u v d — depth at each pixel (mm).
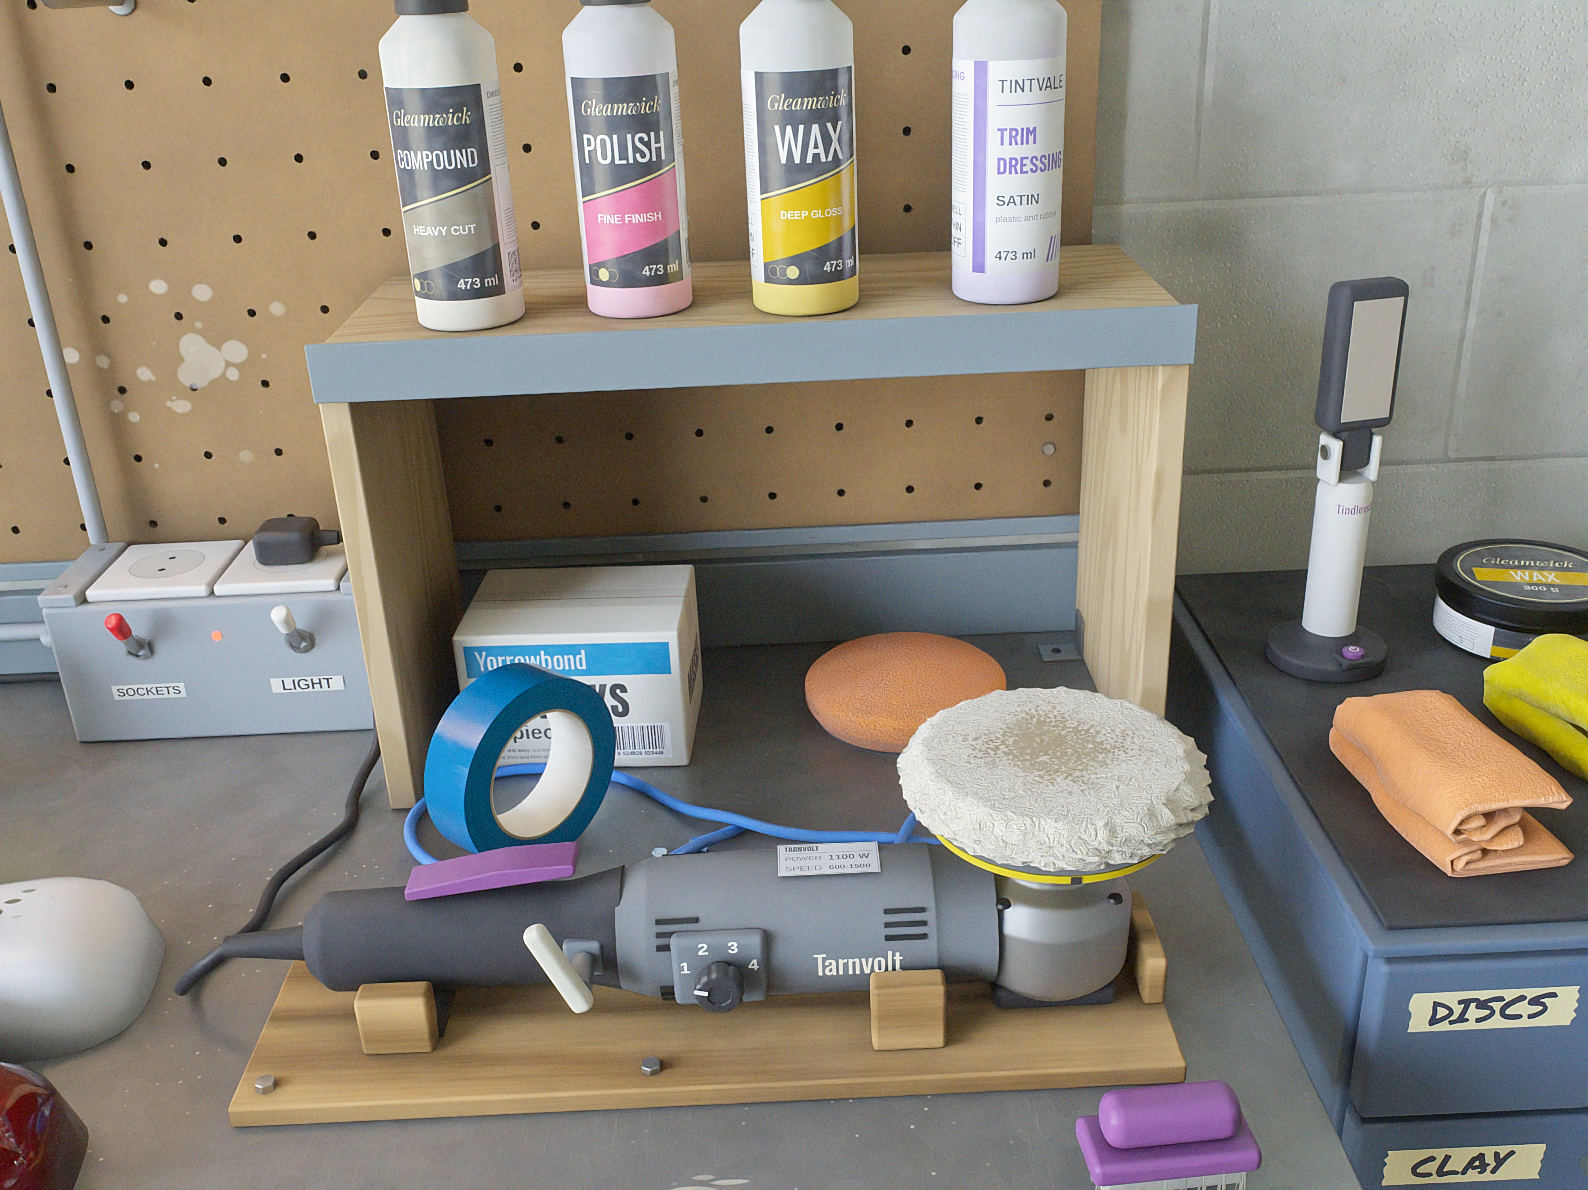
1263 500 1142
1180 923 829
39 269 1000
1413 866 784
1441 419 1118
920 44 975
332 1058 739
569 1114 715
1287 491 1140
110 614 996
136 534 1104
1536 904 751
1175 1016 760
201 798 989
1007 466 1098
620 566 1060
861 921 724
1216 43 1005
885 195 1015
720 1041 739
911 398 1074
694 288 952
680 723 987
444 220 845
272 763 1027
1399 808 811
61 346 1027
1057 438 1089
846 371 844
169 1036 777
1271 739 907
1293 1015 864
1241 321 1084
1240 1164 641
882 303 897
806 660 1135
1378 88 1019
